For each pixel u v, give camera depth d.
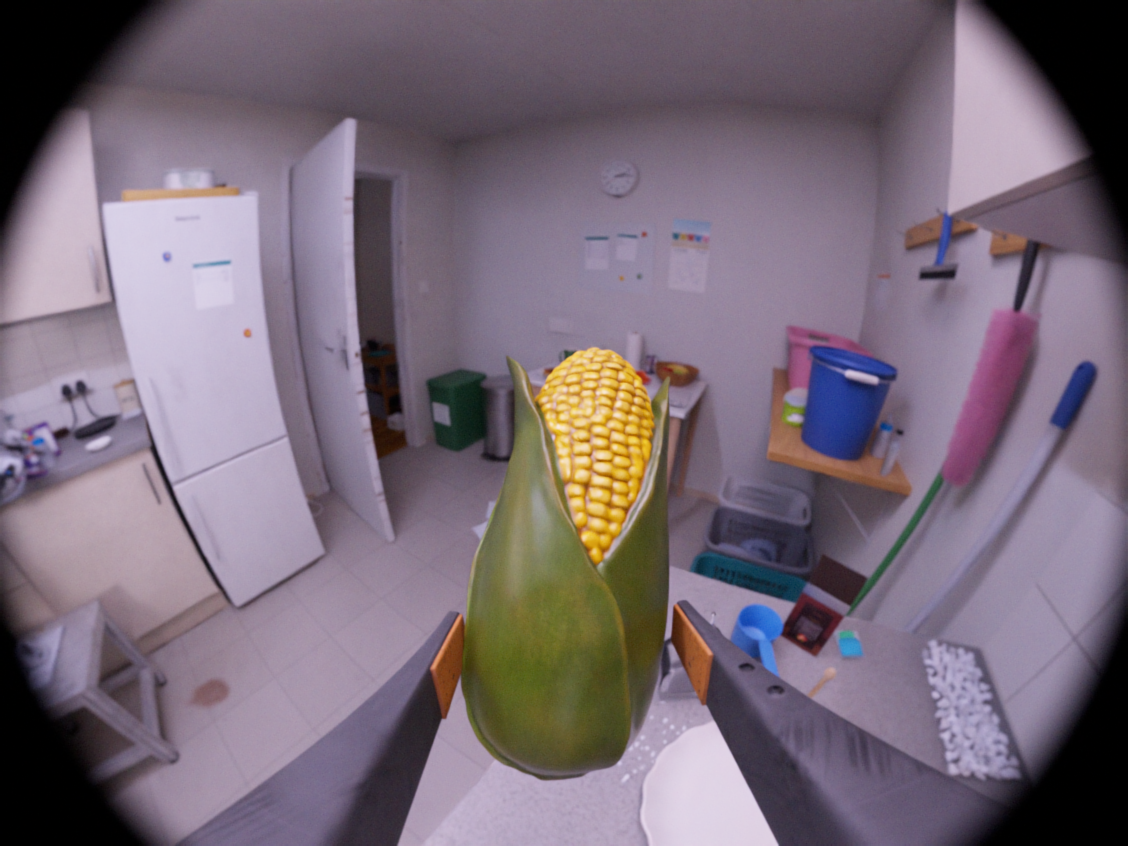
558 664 0.076
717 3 0.713
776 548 1.703
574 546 0.086
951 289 0.623
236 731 0.753
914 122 0.736
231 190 0.911
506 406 2.539
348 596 1.450
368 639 1.261
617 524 0.091
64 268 0.581
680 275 1.953
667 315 2.075
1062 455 0.257
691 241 1.852
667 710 0.336
